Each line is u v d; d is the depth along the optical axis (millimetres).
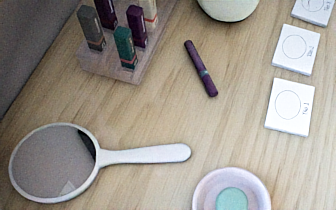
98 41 518
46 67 558
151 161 497
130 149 501
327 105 575
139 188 488
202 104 555
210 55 597
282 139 540
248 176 487
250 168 515
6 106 522
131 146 514
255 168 516
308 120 551
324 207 500
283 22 644
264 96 571
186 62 587
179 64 584
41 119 519
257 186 487
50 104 531
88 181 474
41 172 474
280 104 559
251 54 606
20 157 480
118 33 497
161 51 592
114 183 488
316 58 615
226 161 517
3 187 472
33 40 539
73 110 530
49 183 469
